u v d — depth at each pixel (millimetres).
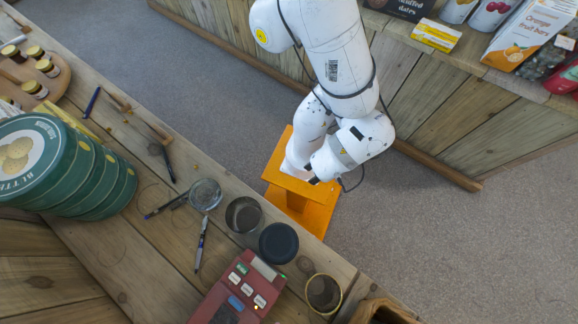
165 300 519
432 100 1009
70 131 450
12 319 342
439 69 890
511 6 758
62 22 1902
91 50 1762
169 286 530
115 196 556
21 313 361
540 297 1046
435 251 1135
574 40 662
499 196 1232
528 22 646
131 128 704
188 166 648
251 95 1547
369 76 309
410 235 1167
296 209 1187
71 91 769
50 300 414
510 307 1034
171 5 1766
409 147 1293
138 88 1600
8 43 849
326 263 540
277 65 1514
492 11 789
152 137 689
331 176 426
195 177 634
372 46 987
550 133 820
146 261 553
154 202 610
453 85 903
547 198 1221
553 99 723
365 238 1168
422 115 1103
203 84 1597
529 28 655
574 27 678
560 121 773
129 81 1628
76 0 2014
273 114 1482
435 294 1063
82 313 438
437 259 1120
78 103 748
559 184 1249
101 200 528
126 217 596
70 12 1950
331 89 323
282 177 695
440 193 1248
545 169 1284
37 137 435
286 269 537
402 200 1239
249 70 1636
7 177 404
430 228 1178
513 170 1287
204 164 649
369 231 1181
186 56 1708
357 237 1171
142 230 582
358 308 489
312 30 269
